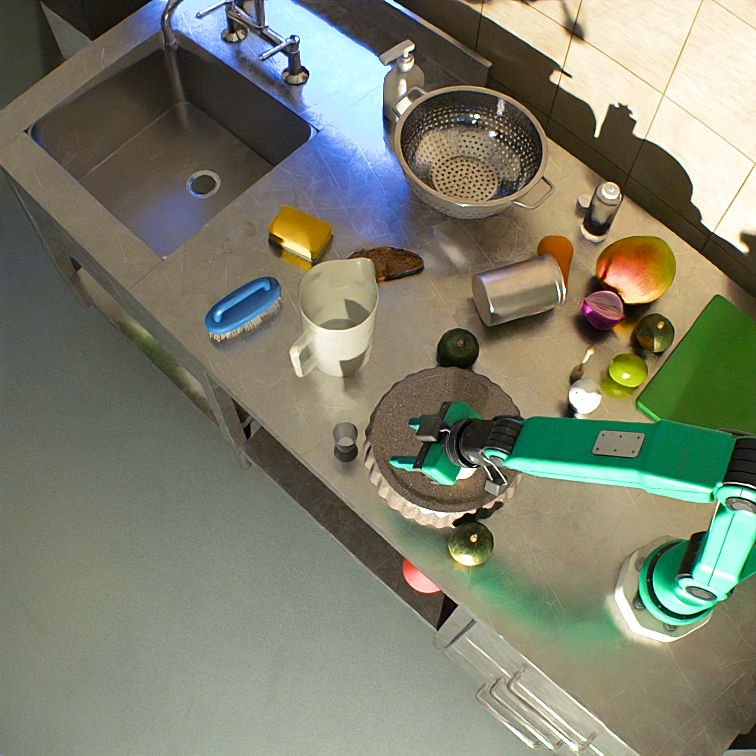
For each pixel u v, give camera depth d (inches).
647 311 63.00
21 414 94.16
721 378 60.46
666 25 54.19
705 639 53.92
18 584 86.84
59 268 89.43
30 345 97.42
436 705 83.62
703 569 42.85
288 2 74.35
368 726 82.68
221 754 81.10
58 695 82.56
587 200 65.64
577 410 58.47
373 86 70.45
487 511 55.89
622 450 38.67
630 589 53.39
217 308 58.97
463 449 46.12
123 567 88.07
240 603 87.10
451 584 55.21
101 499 90.77
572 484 57.89
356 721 82.85
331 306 62.49
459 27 70.51
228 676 84.19
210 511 90.68
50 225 74.28
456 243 64.72
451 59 69.21
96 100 73.17
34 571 87.47
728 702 52.26
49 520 89.67
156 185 78.91
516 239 65.00
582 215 66.03
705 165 61.48
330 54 71.81
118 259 63.67
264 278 61.27
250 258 63.86
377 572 80.87
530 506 57.27
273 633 86.03
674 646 53.75
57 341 97.68
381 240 64.66
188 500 91.05
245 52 71.81
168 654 84.81
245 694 83.56
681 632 52.32
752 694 52.43
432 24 72.76
